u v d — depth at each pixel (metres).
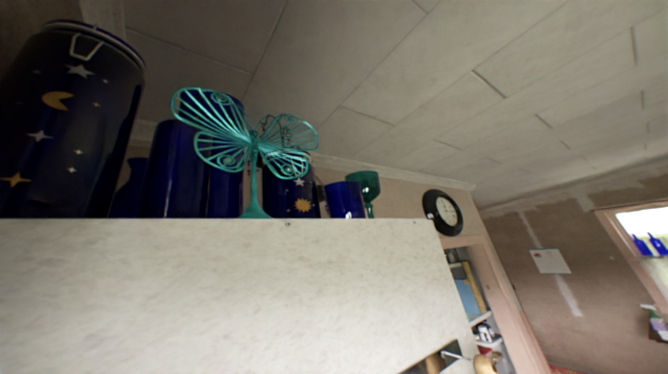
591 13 0.612
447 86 0.795
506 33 0.630
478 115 1.000
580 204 2.754
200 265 0.188
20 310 0.131
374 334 0.249
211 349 0.169
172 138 0.784
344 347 0.224
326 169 1.165
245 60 0.587
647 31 0.700
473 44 0.647
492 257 1.706
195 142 0.243
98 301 0.149
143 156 0.729
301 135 0.938
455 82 0.782
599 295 2.545
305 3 0.485
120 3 0.428
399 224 0.356
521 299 3.077
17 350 0.125
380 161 1.296
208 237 0.201
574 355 2.635
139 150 0.730
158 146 0.767
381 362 0.239
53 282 0.142
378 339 0.249
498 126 1.121
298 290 0.224
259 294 0.203
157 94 0.643
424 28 0.579
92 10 0.415
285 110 0.784
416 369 0.255
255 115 0.784
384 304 0.274
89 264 0.154
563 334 2.726
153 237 0.179
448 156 1.378
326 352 0.213
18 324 0.129
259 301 0.201
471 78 0.776
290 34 0.542
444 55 0.668
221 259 0.199
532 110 1.030
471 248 1.774
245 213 0.257
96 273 0.154
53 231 0.151
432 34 0.598
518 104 0.967
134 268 0.165
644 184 2.401
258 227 0.230
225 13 0.479
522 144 1.378
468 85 0.807
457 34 0.610
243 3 0.467
